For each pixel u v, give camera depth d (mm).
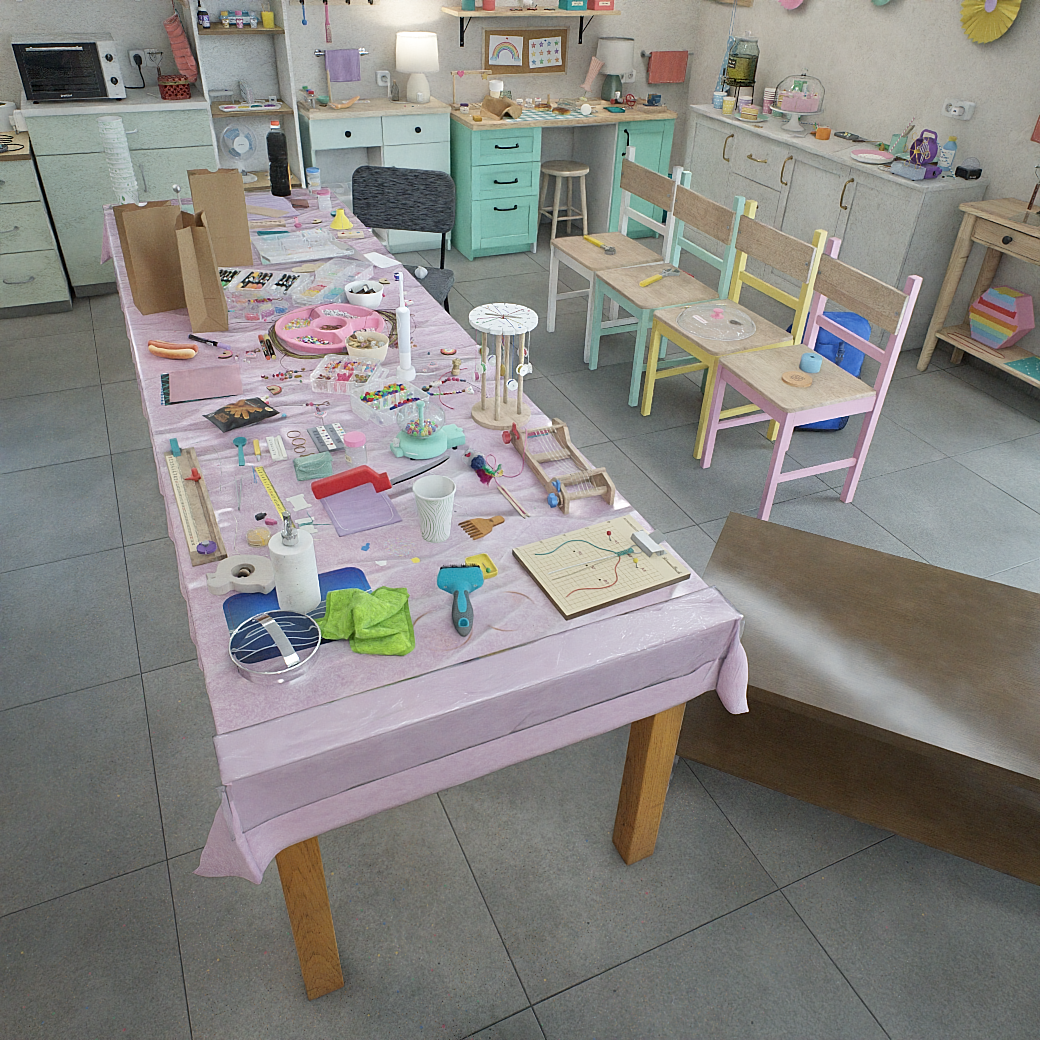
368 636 1357
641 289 3512
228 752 1201
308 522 1638
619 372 3905
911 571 2088
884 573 2078
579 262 3781
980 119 3804
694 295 3480
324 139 4509
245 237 2695
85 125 3930
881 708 1725
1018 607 1994
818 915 1829
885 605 1982
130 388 3611
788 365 2978
